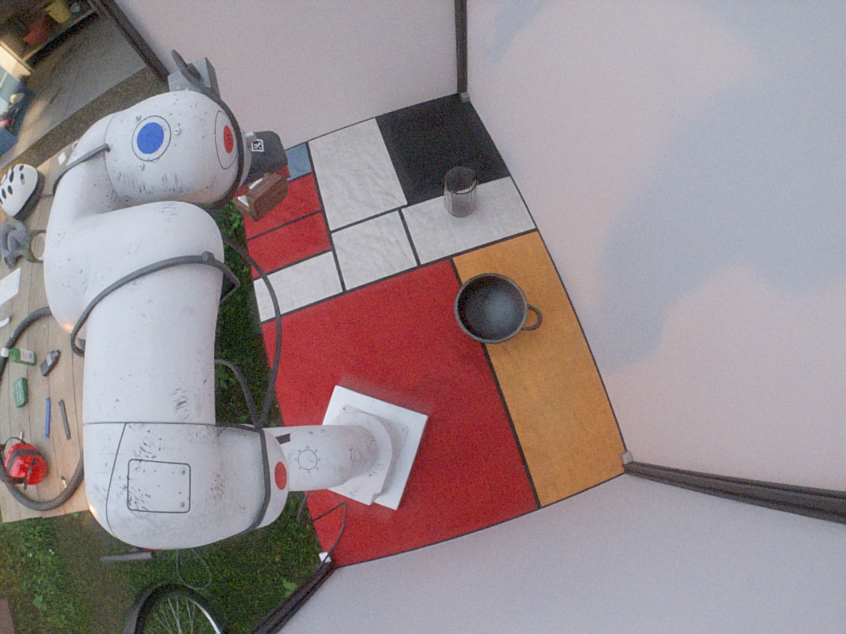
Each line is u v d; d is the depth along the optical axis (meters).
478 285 0.730
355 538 0.672
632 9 0.269
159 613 1.367
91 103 2.290
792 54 0.153
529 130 0.631
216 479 0.189
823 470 0.220
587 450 0.673
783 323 0.247
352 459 0.452
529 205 0.782
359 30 0.640
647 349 0.503
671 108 0.292
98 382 0.156
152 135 0.194
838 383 0.198
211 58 0.578
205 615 1.359
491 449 0.691
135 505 0.145
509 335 0.678
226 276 0.240
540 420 0.695
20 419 0.835
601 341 0.657
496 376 0.721
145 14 0.437
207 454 0.185
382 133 0.874
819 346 0.212
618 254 0.503
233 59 0.601
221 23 0.519
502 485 0.674
